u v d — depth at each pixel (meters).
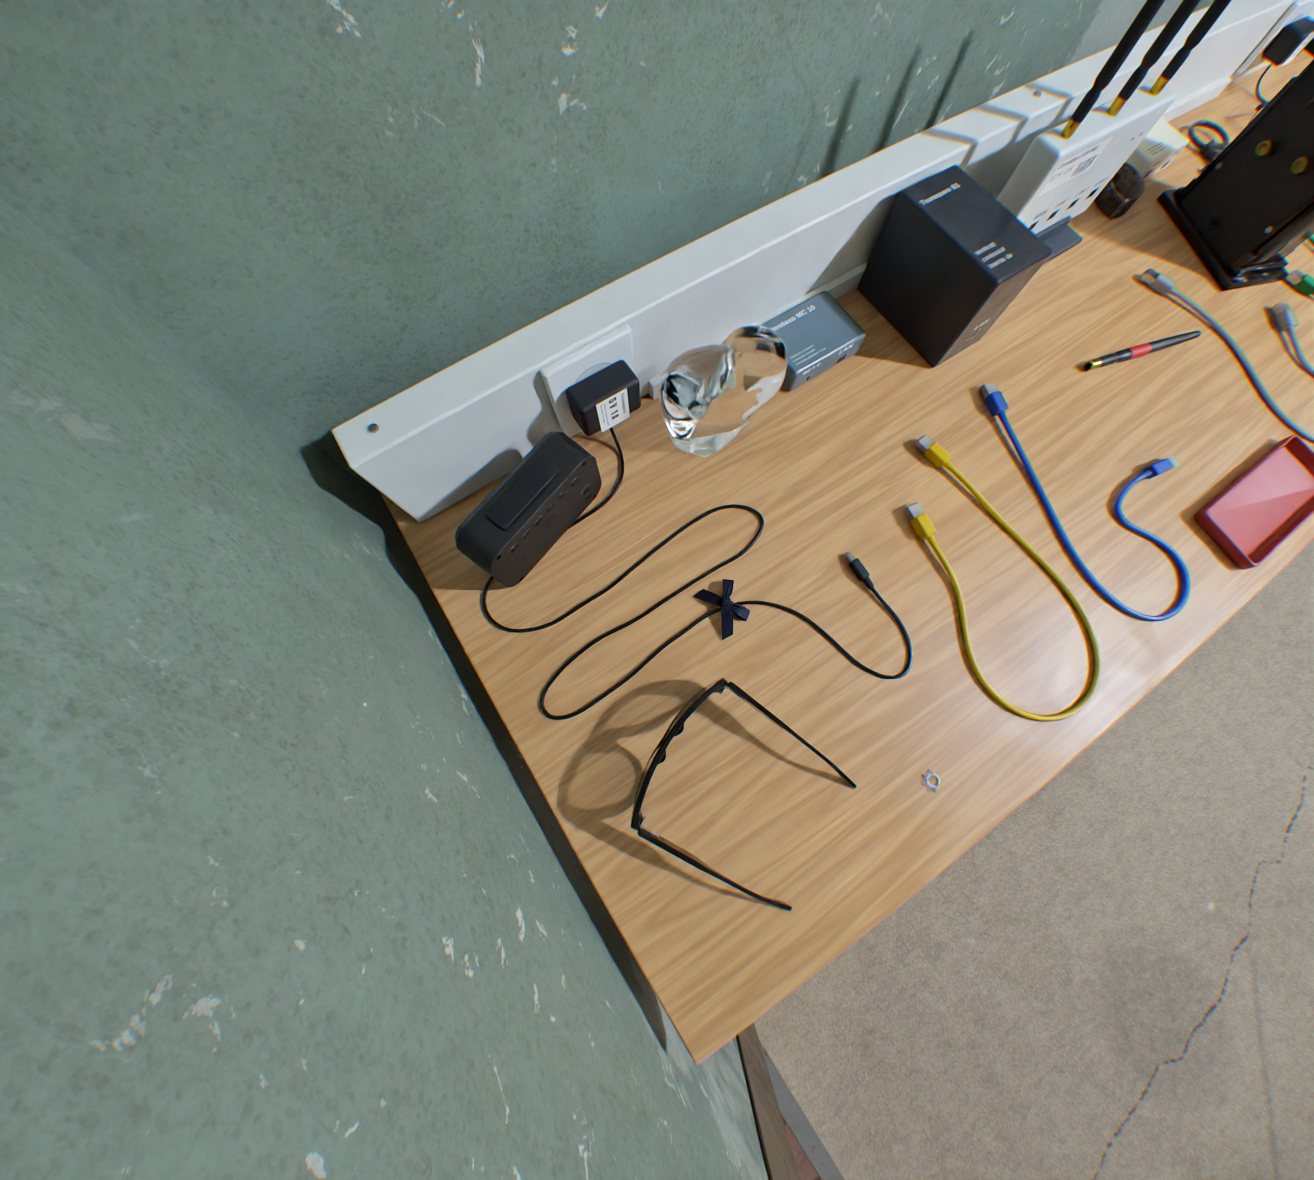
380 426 0.359
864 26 0.383
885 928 1.009
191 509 0.223
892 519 0.454
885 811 0.386
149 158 0.230
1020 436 0.476
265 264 0.298
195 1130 0.098
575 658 0.420
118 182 0.230
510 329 0.450
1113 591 0.433
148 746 0.141
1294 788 1.066
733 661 0.420
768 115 0.408
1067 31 0.511
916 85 0.467
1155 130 0.550
